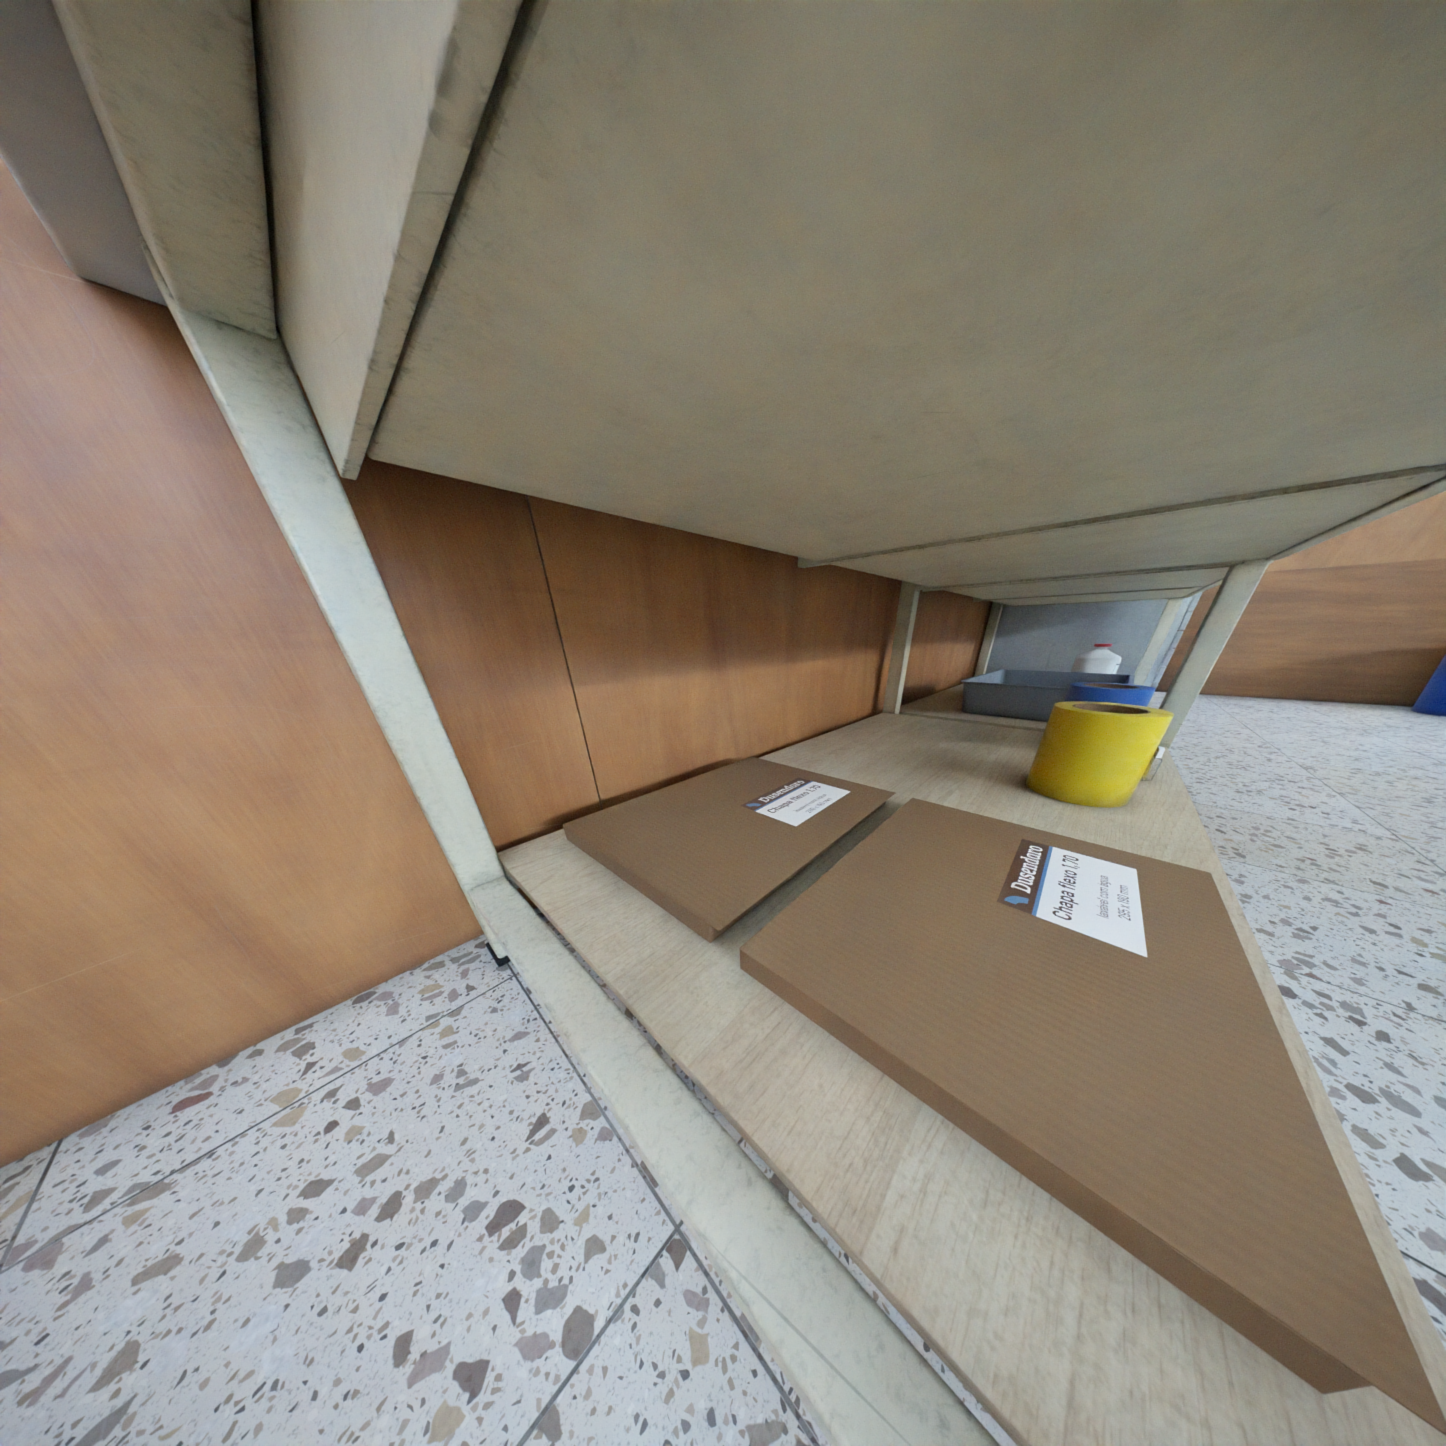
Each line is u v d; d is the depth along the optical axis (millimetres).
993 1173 180
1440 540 1656
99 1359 212
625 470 268
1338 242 116
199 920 326
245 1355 213
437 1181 280
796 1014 257
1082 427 220
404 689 324
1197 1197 155
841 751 827
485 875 419
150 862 299
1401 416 214
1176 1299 146
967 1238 161
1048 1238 161
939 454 251
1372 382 183
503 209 104
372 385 168
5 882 258
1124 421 215
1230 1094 189
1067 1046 212
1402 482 313
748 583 679
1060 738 555
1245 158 95
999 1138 181
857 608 985
